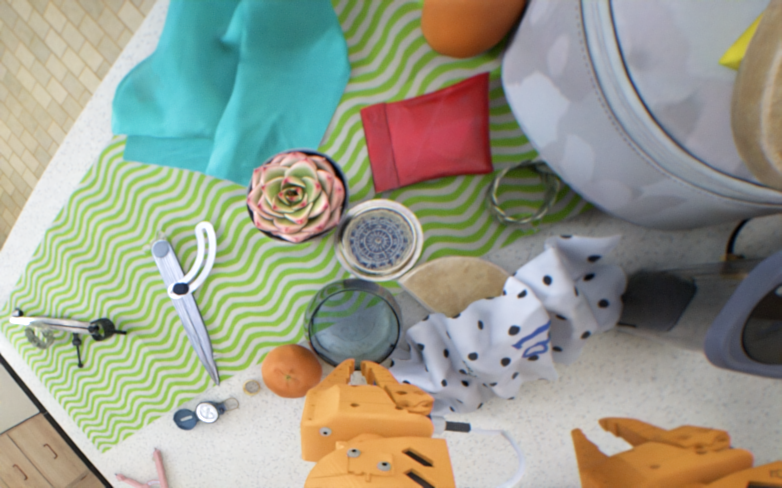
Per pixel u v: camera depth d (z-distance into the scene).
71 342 0.430
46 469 1.513
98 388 0.470
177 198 0.250
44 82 0.581
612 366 0.172
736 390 0.120
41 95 0.614
